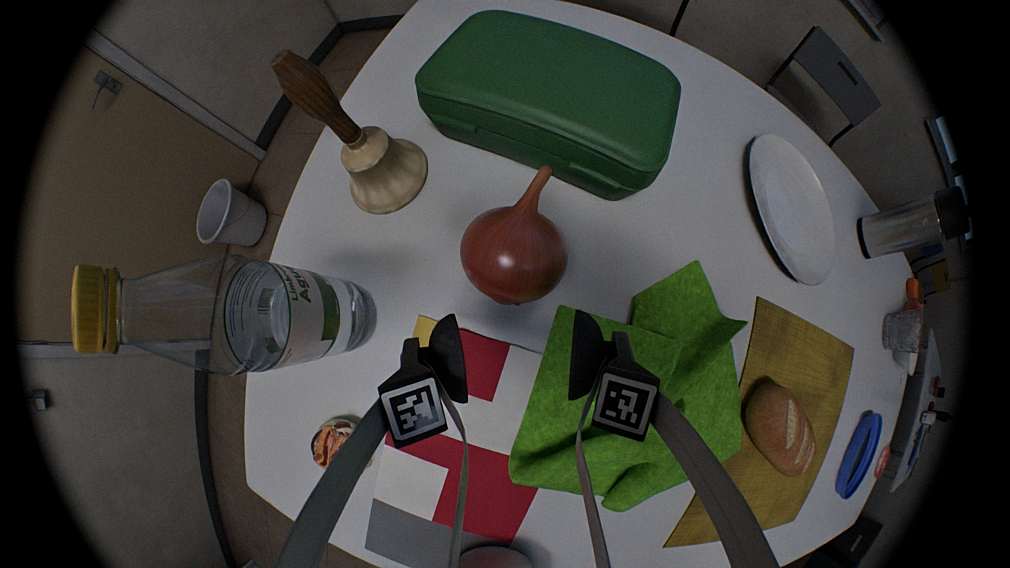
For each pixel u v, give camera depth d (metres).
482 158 0.237
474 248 0.165
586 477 0.051
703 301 0.213
